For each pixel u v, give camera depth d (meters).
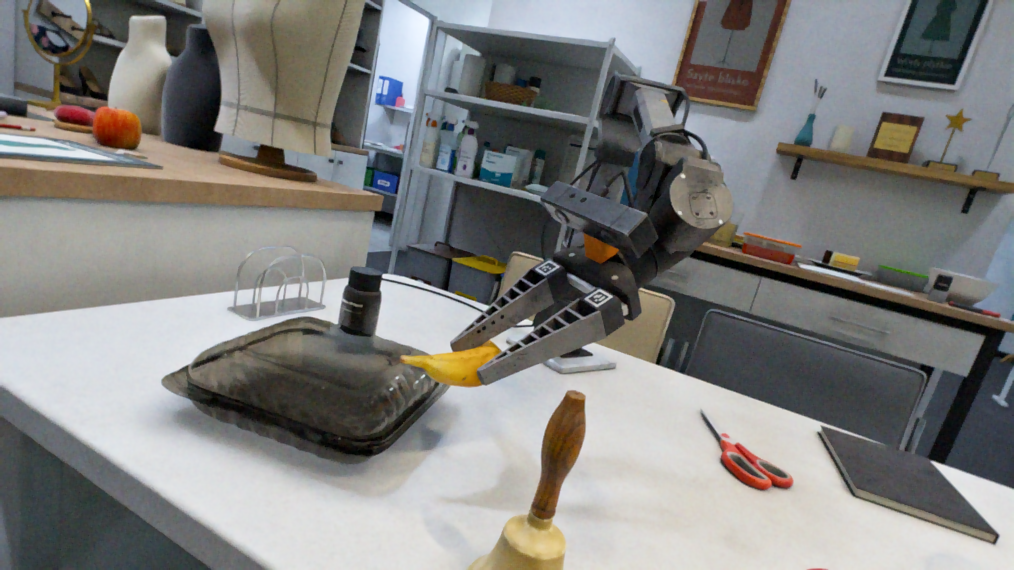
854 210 2.475
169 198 0.840
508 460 0.586
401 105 6.942
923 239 2.378
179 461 0.465
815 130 2.504
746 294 2.157
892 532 0.620
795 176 2.556
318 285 1.052
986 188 2.175
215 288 0.971
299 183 1.144
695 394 0.927
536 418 0.700
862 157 2.323
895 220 2.414
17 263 0.705
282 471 0.483
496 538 0.460
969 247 2.313
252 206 0.986
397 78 7.054
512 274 1.506
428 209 5.636
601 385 0.868
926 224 2.368
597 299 0.498
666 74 2.752
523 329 1.073
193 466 0.463
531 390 0.785
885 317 1.967
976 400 4.826
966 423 4.032
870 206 2.447
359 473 0.505
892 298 1.933
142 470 0.445
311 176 1.223
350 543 0.417
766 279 2.120
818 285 2.051
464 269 2.891
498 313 0.533
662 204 0.504
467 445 0.597
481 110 3.009
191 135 1.331
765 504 0.617
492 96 2.677
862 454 0.794
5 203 0.675
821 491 0.680
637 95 0.726
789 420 0.906
